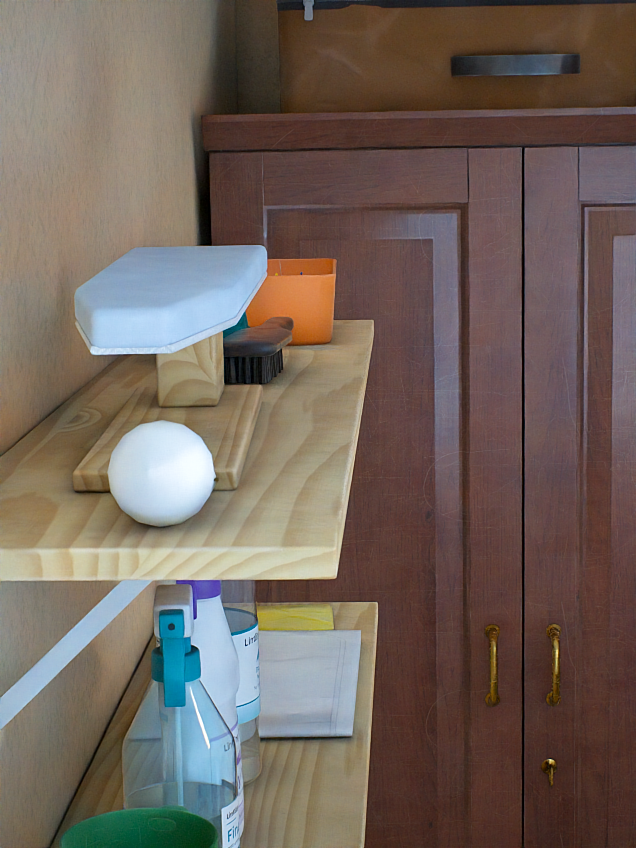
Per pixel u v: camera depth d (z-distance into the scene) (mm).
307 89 2407
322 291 1727
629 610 2402
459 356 2361
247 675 1450
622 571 2393
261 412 1359
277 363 1554
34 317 1330
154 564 940
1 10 1231
